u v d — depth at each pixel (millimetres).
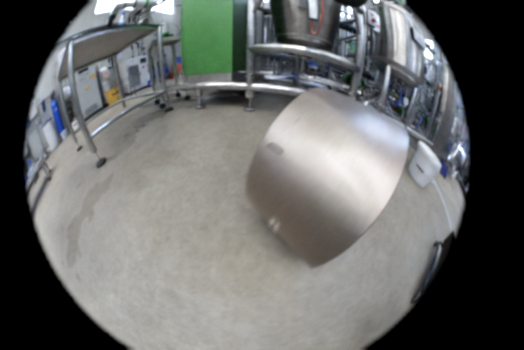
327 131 177
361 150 141
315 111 200
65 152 727
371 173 125
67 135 1194
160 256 304
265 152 236
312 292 232
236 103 1351
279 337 128
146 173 575
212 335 132
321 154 173
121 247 283
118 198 440
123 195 457
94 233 273
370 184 122
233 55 945
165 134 868
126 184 508
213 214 444
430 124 530
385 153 120
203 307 205
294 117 215
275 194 221
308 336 111
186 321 156
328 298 204
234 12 690
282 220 218
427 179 376
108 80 2130
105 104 2315
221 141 790
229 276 288
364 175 130
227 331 149
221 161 656
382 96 732
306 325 147
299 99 228
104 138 891
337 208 145
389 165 112
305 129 197
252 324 171
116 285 163
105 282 145
